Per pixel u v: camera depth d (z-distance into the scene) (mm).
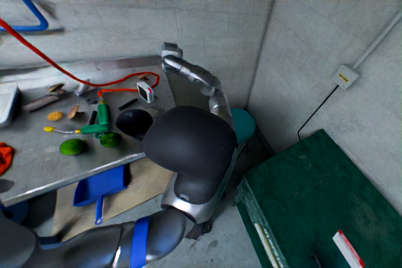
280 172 625
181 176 332
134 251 230
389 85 575
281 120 1254
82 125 560
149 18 698
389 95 584
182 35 828
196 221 316
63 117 562
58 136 519
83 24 604
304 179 630
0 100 546
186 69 487
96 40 660
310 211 556
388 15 523
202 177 220
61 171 461
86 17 594
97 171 496
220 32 929
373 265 496
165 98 726
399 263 517
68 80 665
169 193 318
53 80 648
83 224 840
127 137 570
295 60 941
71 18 576
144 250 236
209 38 921
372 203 633
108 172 1015
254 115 1673
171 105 708
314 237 507
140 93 682
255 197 542
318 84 846
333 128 843
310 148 739
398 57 532
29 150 476
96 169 487
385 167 670
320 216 553
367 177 754
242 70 1288
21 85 602
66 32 596
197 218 312
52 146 496
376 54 583
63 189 912
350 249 509
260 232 652
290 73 1010
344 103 748
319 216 552
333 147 778
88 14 591
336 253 493
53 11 541
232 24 931
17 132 498
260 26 1049
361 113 692
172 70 491
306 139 770
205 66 1060
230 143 240
